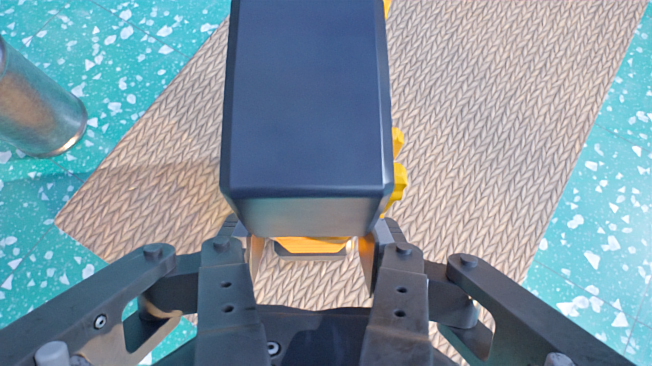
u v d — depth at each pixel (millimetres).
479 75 284
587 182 265
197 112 270
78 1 301
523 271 241
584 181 265
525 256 244
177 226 246
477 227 249
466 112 274
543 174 261
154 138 264
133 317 109
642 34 302
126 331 104
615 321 238
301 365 72
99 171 256
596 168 268
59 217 246
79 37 291
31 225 248
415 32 294
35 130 232
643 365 230
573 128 272
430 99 277
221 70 281
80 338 80
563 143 268
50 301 84
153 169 257
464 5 302
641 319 238
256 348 64
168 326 109
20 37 290
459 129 270
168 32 294
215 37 289
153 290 105
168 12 300
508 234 248
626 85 288
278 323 83
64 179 258
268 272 238
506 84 282
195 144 263
